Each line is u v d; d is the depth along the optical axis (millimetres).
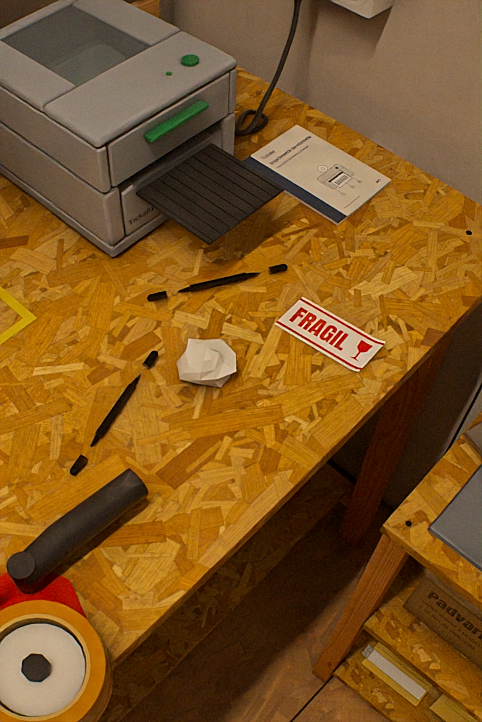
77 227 850
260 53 1082
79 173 767
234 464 707
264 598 1541
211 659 1467
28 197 897
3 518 669
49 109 731
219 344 741
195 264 843
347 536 1592
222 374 733
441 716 1303
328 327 798
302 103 1011
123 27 815
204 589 1364
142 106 734
